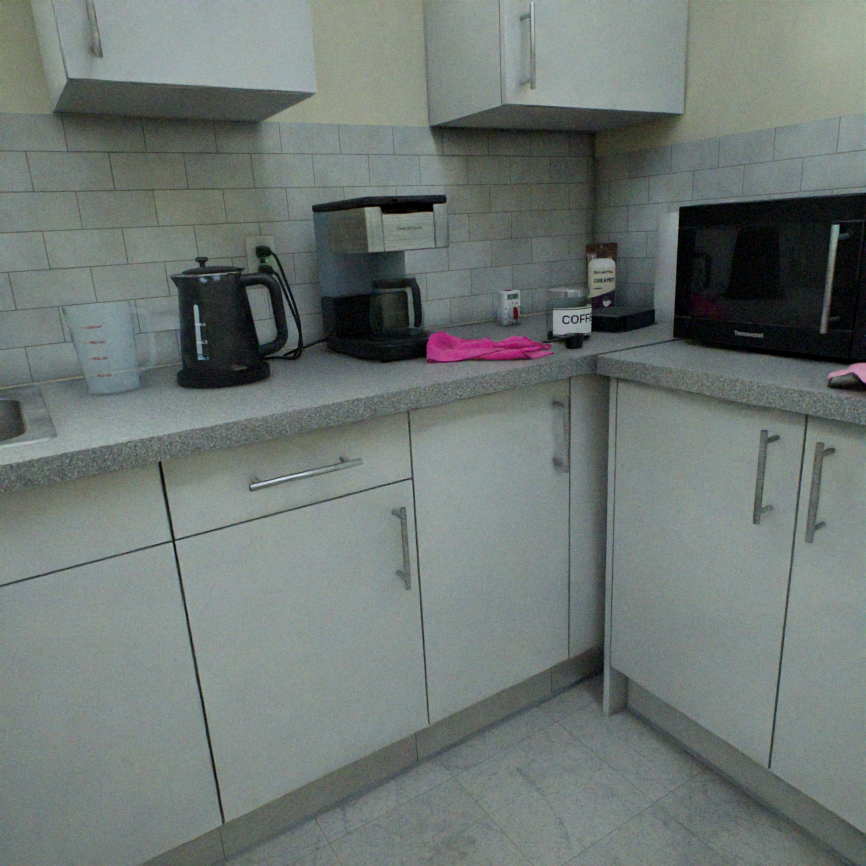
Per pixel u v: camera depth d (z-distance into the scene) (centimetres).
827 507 110.9
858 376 108.4
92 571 103.6
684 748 157.7
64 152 138.8
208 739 122.5
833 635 114.4
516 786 150.0
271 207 163.1
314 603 125.7
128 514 104.6
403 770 155.2
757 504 116.7
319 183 168.1
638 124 196.5
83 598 103.8
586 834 137.3
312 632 126.9
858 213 113.4
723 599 132.1
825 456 109.5
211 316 129.0
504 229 200.2
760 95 165.2
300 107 161.9
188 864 131.0
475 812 143.9
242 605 118.1
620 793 146.6
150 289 152.9
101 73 111.5
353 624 131.4
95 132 140.9
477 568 145.3
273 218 164.0
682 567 139.3
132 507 104.7
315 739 132.5
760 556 123.3
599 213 215.2
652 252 200.9
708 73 175.4
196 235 155.6
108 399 126.5
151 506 106.2
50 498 98.4
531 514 150.4
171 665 113.6
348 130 169.0
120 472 102.7
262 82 124.9
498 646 153.8
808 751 122.8
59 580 101.4
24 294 140.4
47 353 144.9
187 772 119.4
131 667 110.1
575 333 154.0
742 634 130.0
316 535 122.9
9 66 131.3
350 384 127.8
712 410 125.8
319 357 158.5
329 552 125.1
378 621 134.4
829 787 120.6
